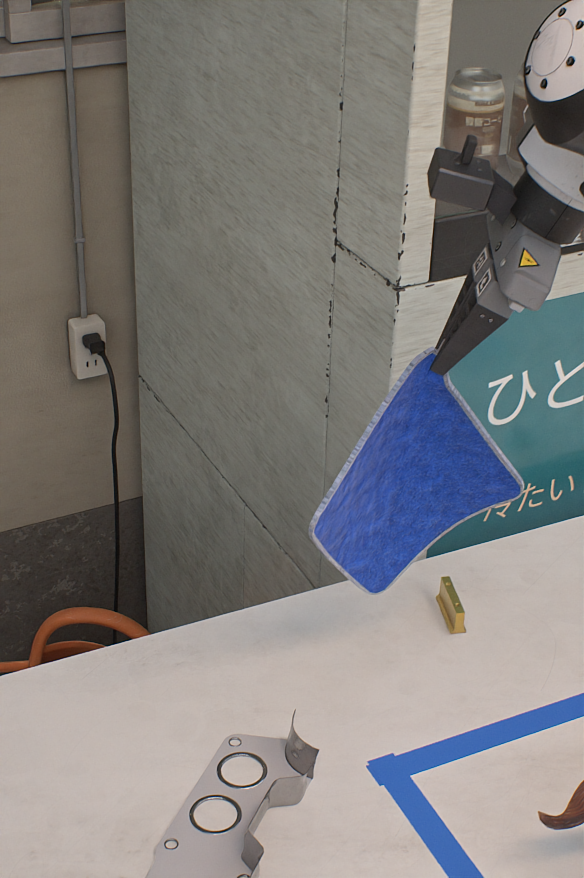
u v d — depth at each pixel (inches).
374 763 45.62
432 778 45.15
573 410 57.60
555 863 42.31
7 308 76.30
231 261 63.37
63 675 48.83
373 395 53.70
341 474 42.21
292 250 57.32
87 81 72.00
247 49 56.90
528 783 45.07
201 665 49.46
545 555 55.52
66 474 83.56
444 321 51.95
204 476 73.10
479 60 52.50
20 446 81.08
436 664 49.84
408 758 45.86
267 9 54.47
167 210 69.25
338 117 51.28
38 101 71.32
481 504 46.50
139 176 71.79
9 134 71.47
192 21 61.27
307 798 44.27
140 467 85.85
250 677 49.00
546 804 44.32
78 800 43.95
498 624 51.81
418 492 46.02
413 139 47.26
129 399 82.98
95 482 84.84
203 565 76.48
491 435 56.09
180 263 69.27
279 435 62.87
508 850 42.69
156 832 42.93
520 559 55.25
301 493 62.09
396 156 48.13
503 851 42.65
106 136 73.99
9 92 70.38
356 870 41.89
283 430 62.33
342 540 44.91
